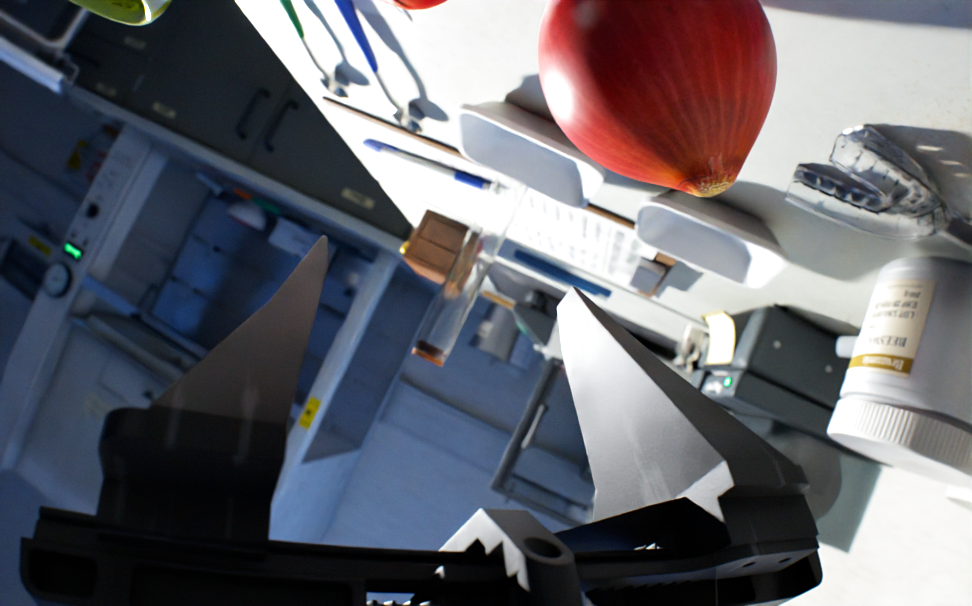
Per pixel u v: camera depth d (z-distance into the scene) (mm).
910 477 682
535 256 766
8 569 1990
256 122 1596
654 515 139
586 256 624
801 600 789
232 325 2063
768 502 133
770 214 345
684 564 122
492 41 305
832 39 191
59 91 1743
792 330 481
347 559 108
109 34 1717
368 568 108
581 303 183
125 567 89
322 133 1573
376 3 318
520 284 1044
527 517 118
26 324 1548
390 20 331
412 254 772
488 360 2086
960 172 218
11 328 2231
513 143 420
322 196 1533
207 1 1707
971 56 163
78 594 87
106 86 1670
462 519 1969
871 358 295
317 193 1535
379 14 329
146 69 1668
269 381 103
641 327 907
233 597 98
